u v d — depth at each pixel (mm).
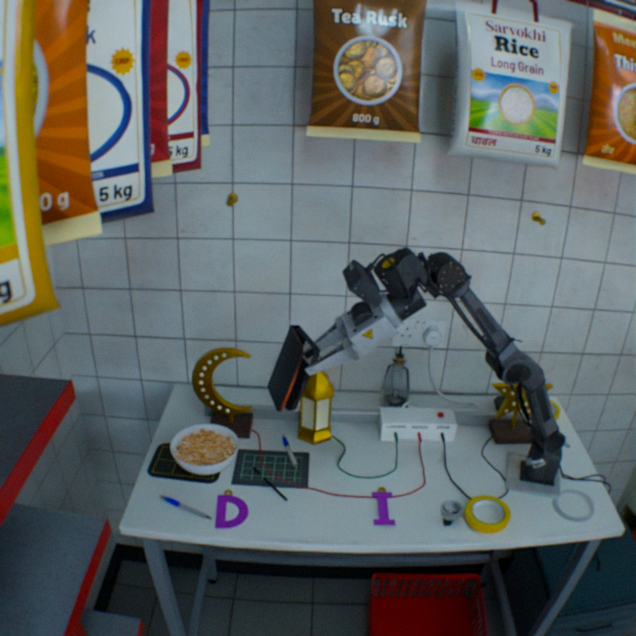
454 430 1402
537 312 1496
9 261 322
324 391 1354
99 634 1182
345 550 1108
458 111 1051
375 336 961
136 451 1776
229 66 1224
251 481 1269
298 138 1306
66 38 375
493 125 1041
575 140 1264
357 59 998
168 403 1541
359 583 2016
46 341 1456
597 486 1236
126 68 509
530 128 1037
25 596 848
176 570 2032
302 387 1032
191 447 1293
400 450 1389
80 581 906
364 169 1336
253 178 1356
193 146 814
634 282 1437
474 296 978
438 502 1218
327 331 1037
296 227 1412
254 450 1372
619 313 1486
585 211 1351
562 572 1554
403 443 1415
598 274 1433
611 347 1540
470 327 979
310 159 1330
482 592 1947
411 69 1011
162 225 1418
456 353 1565
